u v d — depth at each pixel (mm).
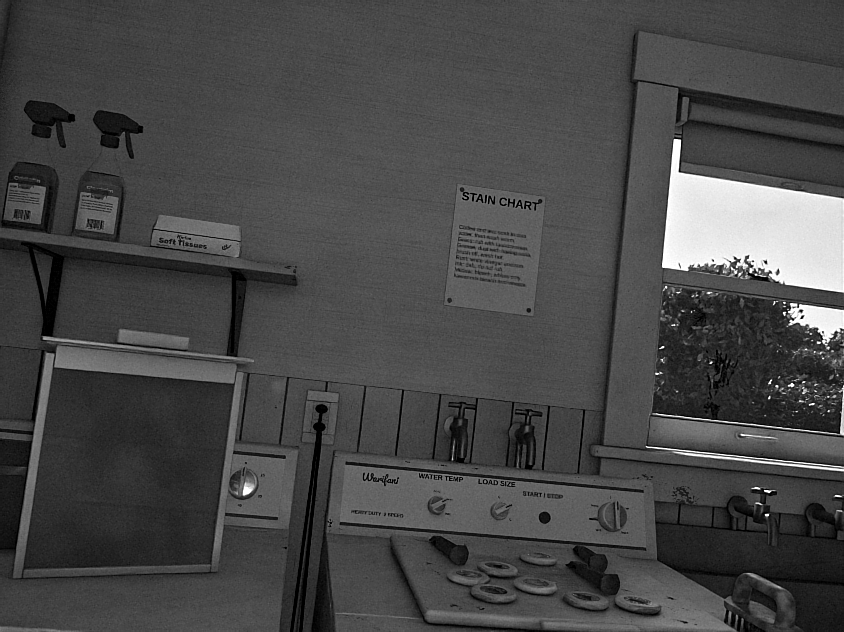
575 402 1807
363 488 1561
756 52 1901
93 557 1083
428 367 1760
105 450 1092
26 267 1642
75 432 1072
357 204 1756
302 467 1707
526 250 1808
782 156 1953
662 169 1850
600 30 1867
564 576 1300
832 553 1859
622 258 1823
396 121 1780
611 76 1865
